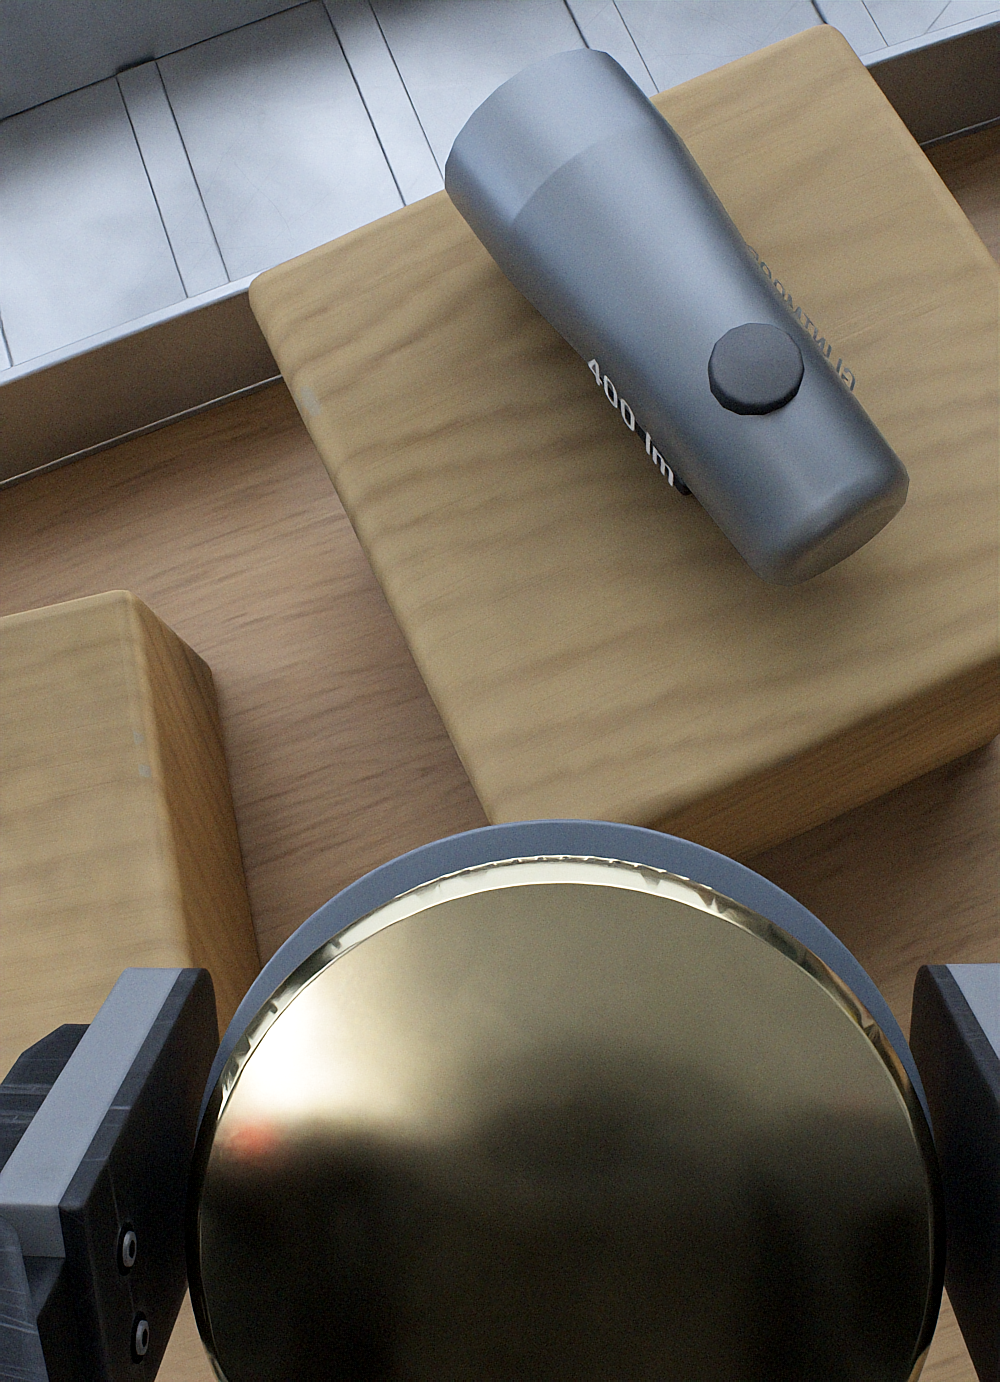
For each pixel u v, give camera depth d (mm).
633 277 193
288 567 351
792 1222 99
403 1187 101
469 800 332
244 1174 102
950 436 216
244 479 358
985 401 216
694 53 371
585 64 201
